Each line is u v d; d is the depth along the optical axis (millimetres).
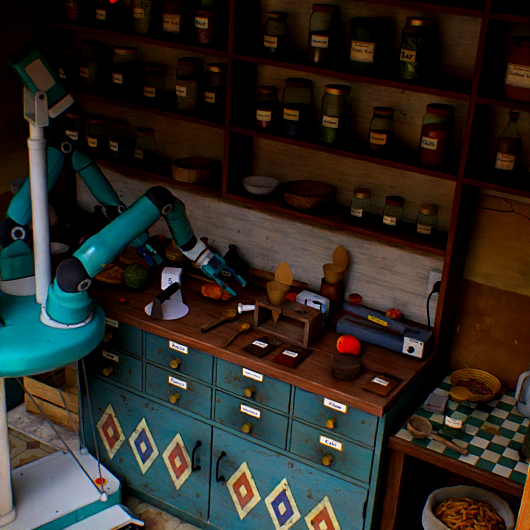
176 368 2990
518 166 2713
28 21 3299
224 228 3394
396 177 2942
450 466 2584
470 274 2924
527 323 2874
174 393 3034
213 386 2929
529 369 2789
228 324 2971
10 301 2762
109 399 3226
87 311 2641
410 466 2998
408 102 2834
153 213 2604
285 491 2908
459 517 2873
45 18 3338
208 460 3055
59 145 2892
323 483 2811
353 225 2911
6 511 2874
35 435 3588
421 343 2791
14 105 3348
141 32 3136
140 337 3034
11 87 3311
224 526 3120
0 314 2678
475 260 2899
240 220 3341
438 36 2714
